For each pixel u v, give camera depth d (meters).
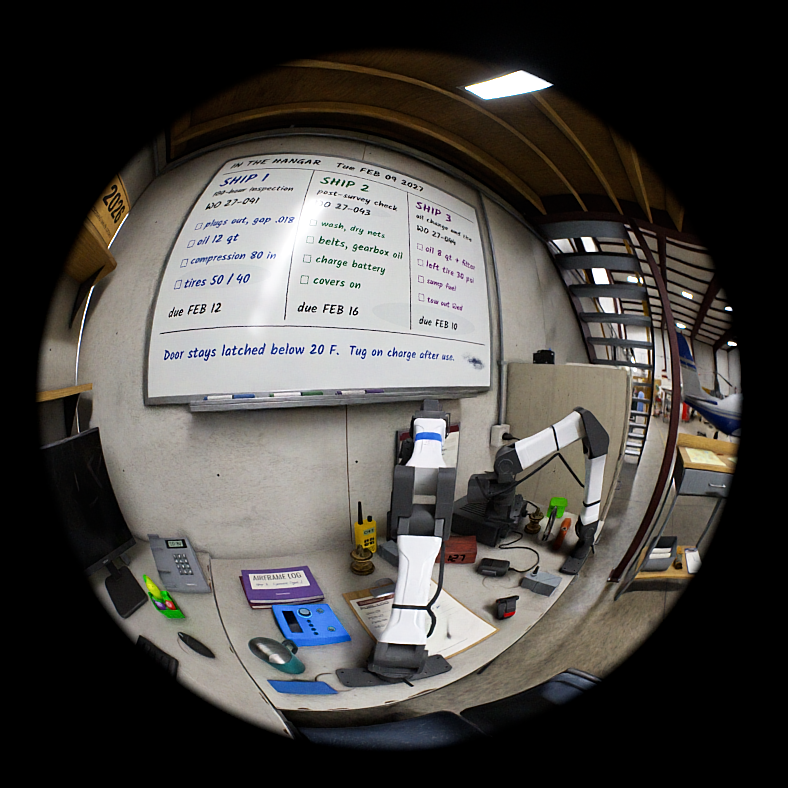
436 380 0.872
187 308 0.452
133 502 0.345
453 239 0.876
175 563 0.323
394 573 0.589
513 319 1.137
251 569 0.508
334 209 0.621
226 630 0.209
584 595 0.672
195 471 0.512
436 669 0.203
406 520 0.372
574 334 1.711
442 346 0.875
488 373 1.017
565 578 0.402
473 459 1.045
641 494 1.477
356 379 0.724
